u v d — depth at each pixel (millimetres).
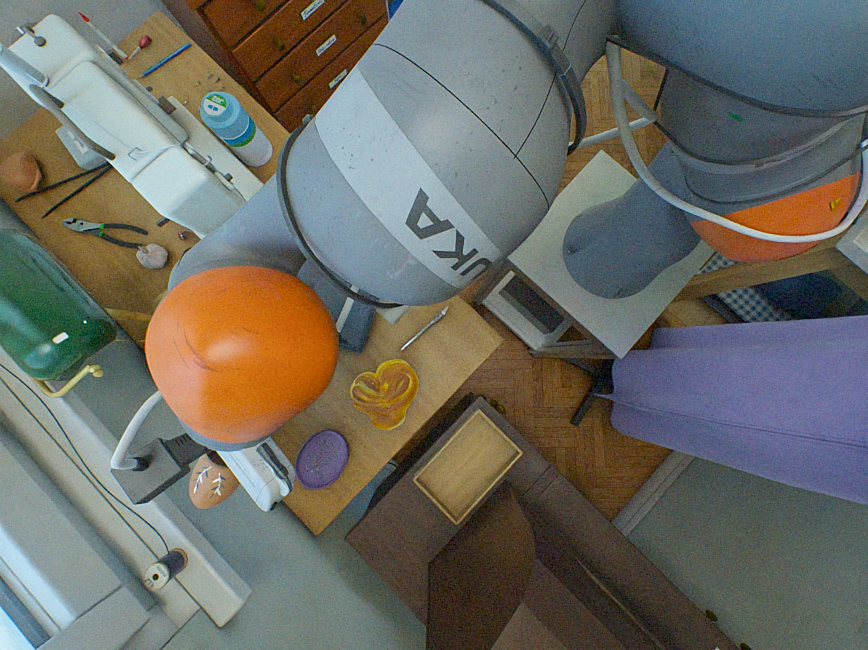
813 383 509
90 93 488
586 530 680
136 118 484
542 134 146
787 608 797
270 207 226
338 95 156
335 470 697
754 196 333
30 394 469
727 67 147
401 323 744
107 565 412
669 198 326
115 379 630
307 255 174
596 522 682
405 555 674
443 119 134
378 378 697
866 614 698
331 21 983
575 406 1451
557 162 160
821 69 126
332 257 171
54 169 781
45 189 767
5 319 410
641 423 878
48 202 773
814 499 918
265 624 489
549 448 1432
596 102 1603
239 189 688
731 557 968
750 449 586
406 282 172
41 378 428
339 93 156
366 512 700
